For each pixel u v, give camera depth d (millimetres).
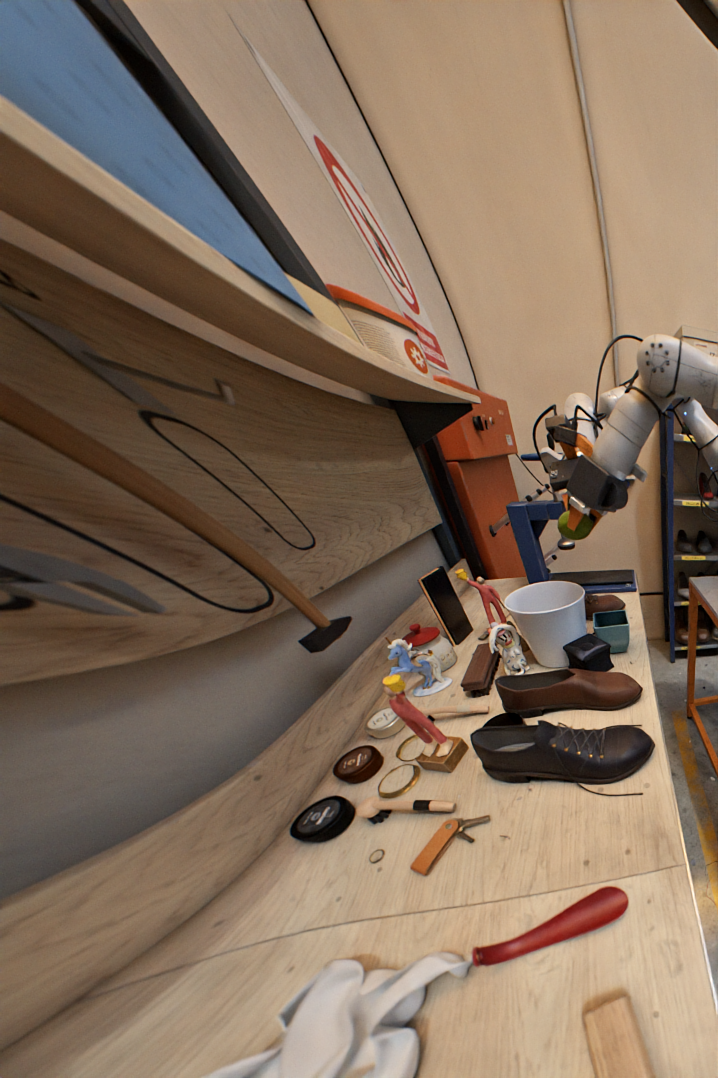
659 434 1493
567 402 555
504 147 846
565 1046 259
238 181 479
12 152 227
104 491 295
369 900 321
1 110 218
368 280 669
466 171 853
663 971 320
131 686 304
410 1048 222
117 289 370
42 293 311
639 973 316
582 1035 268
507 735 476
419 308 815
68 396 299
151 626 295
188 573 319
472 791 453
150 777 305
